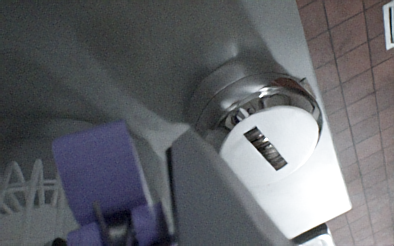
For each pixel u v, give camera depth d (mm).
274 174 279
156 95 287
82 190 54
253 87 240
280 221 446
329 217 469
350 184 2073
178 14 251
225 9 258
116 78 269
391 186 2199
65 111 275
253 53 286
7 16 224
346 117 1718
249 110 235
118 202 56
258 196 404
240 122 237
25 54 241
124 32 249
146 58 265
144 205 58
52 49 244
